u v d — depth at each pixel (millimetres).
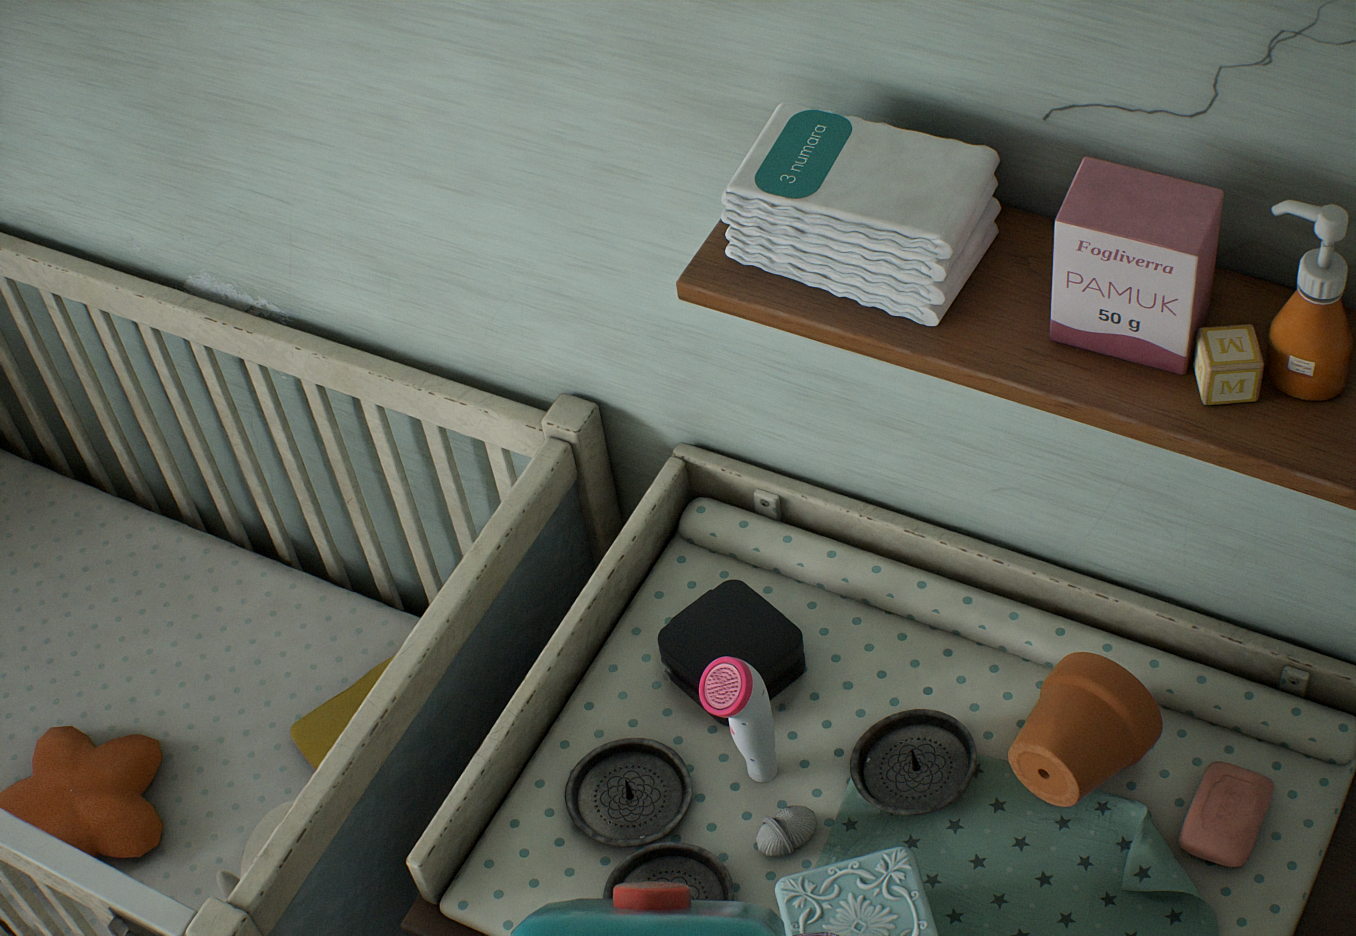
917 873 1609
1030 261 1473
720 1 1499
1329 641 1722
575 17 1587
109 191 2131
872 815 1735
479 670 1957
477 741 2003
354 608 2435
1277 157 1352
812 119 1469
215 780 2299
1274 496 1617
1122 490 1708
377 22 1706
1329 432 1344
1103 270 1344
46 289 2281
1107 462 1690
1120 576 1800
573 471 1994
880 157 1437
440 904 1730
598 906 1130
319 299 2093
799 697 1820
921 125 1499
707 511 1934
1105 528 1758
